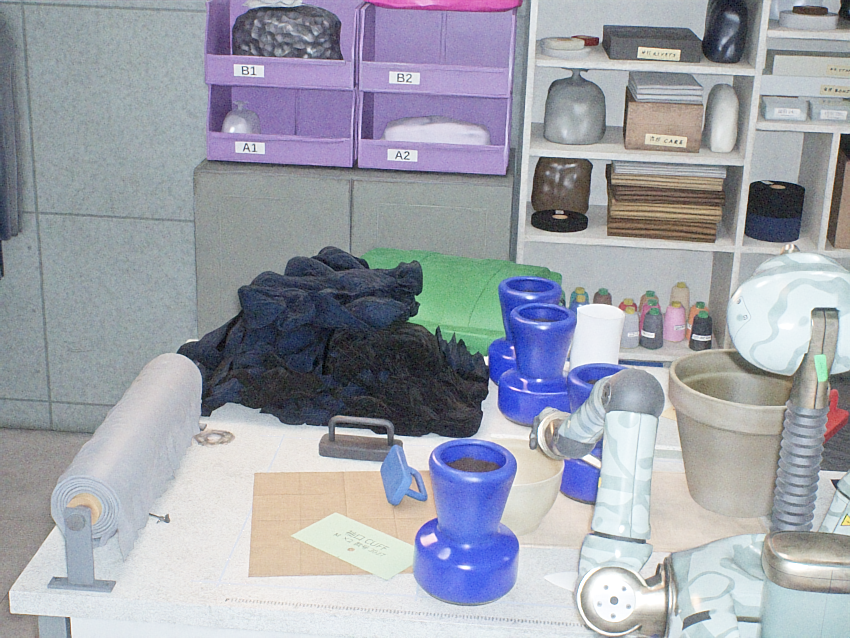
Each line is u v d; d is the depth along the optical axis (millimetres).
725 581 1423
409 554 1976
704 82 3879
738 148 3693
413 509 2111
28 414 4220
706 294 4092
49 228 4007
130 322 4087
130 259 4019
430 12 3772
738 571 1443
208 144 3649
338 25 3681
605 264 4086
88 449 1940
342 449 2275
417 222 3599
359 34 3631
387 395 2382
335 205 3601
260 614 1837
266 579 1907
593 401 1631
